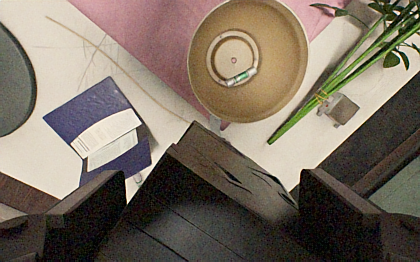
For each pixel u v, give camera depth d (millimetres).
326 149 480
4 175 1342
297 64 313
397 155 1651
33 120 383
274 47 348
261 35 350
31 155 406
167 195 65
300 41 293
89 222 69
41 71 355
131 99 389
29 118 381
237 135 441
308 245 70
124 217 67
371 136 1552
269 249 66
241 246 66
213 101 348
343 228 63
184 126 420
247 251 67
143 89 385
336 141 475
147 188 65
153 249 68
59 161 417
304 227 85
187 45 366
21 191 1395
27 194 1409
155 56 367
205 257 68
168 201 65
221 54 364
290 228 74
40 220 55
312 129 457
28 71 343
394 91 446
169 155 63
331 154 1570
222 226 66
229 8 294
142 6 338
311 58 400
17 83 347
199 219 66
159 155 437
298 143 465
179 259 68
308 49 286
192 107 408
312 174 84
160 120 410
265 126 441
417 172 1482
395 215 54
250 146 454
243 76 370
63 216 59
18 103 358
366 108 453
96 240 73
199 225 66
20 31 331
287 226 73
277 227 66
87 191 73
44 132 393
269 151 464
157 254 68
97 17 336
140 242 68
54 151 408
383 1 303
